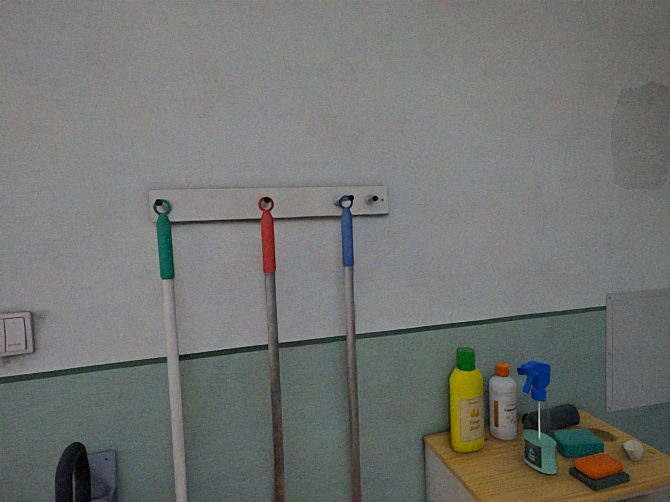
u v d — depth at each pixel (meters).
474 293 1.120
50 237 0.854
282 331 0.991
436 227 1.077
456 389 1.011
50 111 0.840
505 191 1.123
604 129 1.191
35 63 0.828
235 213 0.929
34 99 0.832
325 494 1.047
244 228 0.951
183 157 0.908
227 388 0.966
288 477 1.019
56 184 0.850
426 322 1.088
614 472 0.897
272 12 0.936
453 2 1.046
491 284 1.131
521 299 1.159
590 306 1.222
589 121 1.176
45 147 0.841
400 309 1.067
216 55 0.911
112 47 0.860
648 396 1.295
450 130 1.068
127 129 0.876
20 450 0.868
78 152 0.856
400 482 1.100
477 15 1.065
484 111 1.090
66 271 0.865
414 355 1.086
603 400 1.257
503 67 1.095
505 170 1.118
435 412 1.113
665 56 1.226
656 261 1.273
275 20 0.938
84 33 0.846
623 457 0.991
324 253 1.004
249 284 0.963
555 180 1.161
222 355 0.958
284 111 0.957
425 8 1.028
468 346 1.126
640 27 1.196
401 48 1.019
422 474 1.115
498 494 0.873
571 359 1.217
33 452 0.874
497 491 0.882
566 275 1.193
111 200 0.878
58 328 0.869
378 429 1.073
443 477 1.019
